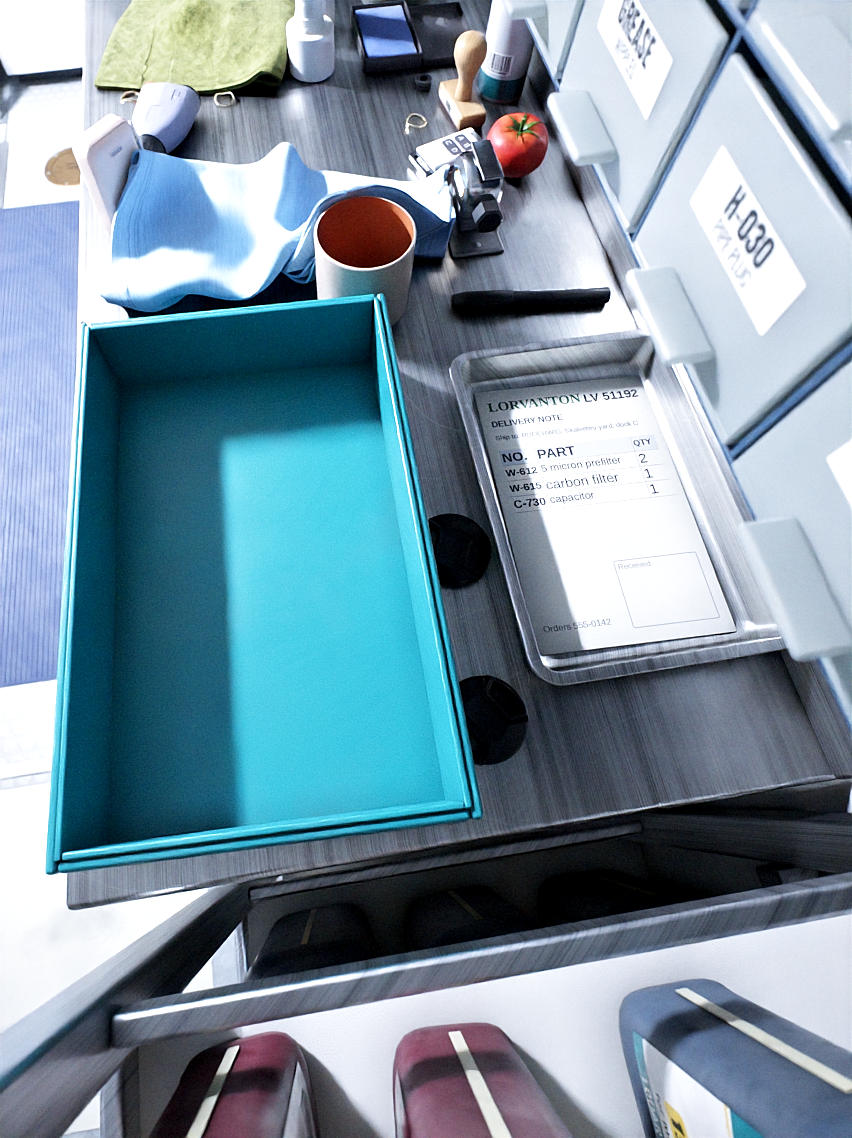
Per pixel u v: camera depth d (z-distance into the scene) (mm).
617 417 507
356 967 267
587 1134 311
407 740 410
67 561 390
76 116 2052
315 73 682
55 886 1164
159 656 434
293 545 466
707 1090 245
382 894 690
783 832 426
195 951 397
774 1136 208
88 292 574
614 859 701
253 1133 226
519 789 402
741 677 428
